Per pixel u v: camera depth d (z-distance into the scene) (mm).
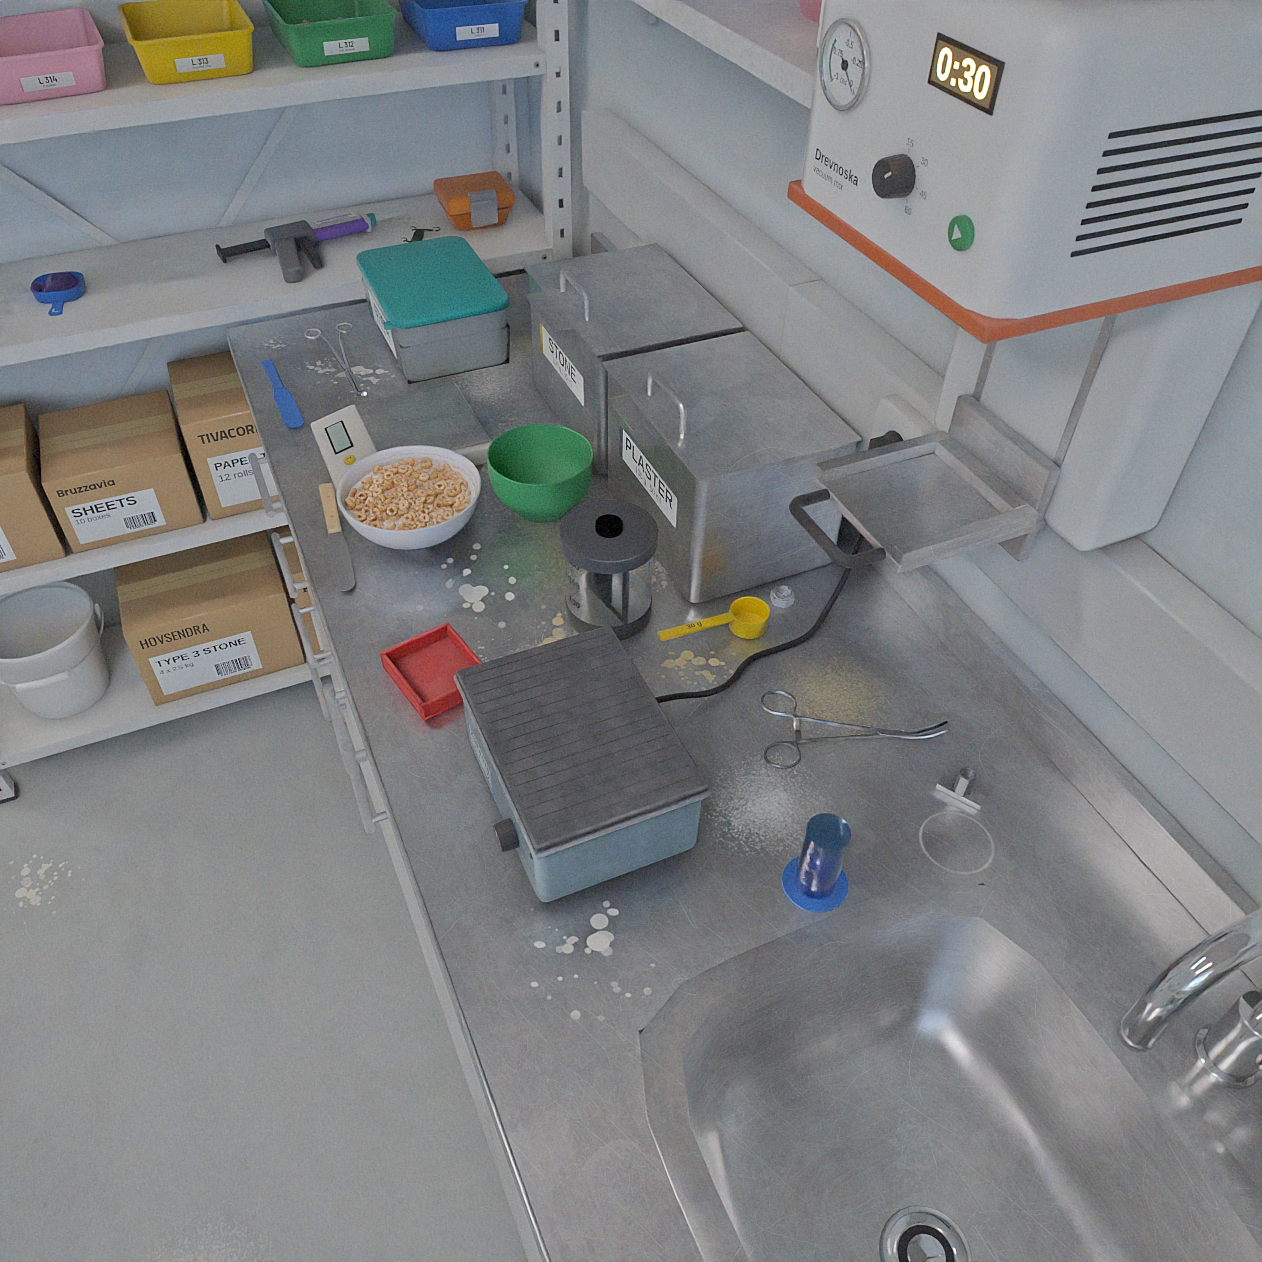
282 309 1624
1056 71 493
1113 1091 808
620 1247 701
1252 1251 710
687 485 1061
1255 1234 709
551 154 1637
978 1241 839
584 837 820
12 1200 1525
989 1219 851
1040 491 798
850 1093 921
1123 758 941
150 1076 1662
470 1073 1367
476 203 1727
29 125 1326
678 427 1090
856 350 1068
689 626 1095
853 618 1144
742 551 1124
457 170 1900
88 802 2040
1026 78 504
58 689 1970
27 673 1911
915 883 907
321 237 1722
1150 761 911
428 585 1170
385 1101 1643
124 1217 1514
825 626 1134
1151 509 797
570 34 1616
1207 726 781
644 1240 704
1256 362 712
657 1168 737
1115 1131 815
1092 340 728
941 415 906
